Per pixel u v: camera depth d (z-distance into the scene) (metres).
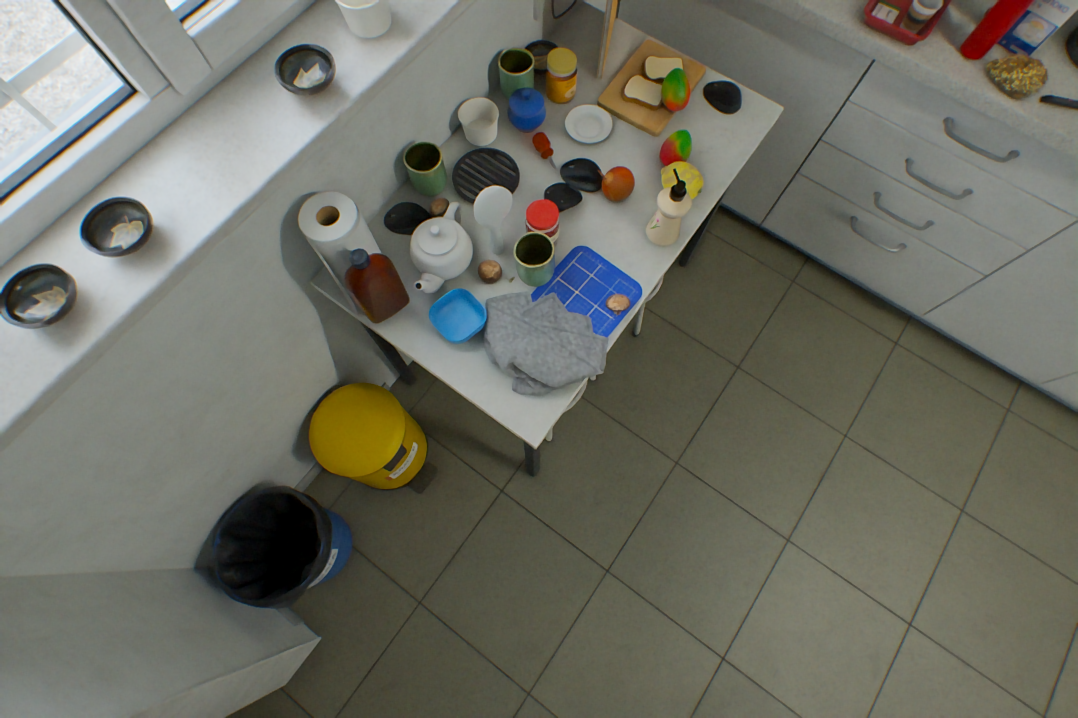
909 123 1.384
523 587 1.665
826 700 1.574
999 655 1.617
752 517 1.739
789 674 1.595
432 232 1.056
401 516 1.729
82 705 0.810
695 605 1.653
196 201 0.843
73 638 0.919
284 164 0.868
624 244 1.203
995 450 1.816
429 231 1.077
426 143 1.171
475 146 1.285
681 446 1.811
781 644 1.621
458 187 1.228
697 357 1.914
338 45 0.949
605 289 1.163
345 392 1.473
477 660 1.599
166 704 0.939
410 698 1.565
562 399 1.086
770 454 1.805
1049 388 1.771
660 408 1.852
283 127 0.890
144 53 0.798
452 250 1.083
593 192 1.246
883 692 1.582
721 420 1.841
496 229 1.110
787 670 1.598
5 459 0.810
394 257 1.186
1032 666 1.608
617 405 1.854
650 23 1.608
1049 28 1.173
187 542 1.361
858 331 1.952
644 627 1.632
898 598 1.665
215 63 0.870
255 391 1.236
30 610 0.908
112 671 0.914
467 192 1.243
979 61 1.240
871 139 1.477
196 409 1.103
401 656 1.600
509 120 1.271
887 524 1.736
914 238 1.637
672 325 1.952
